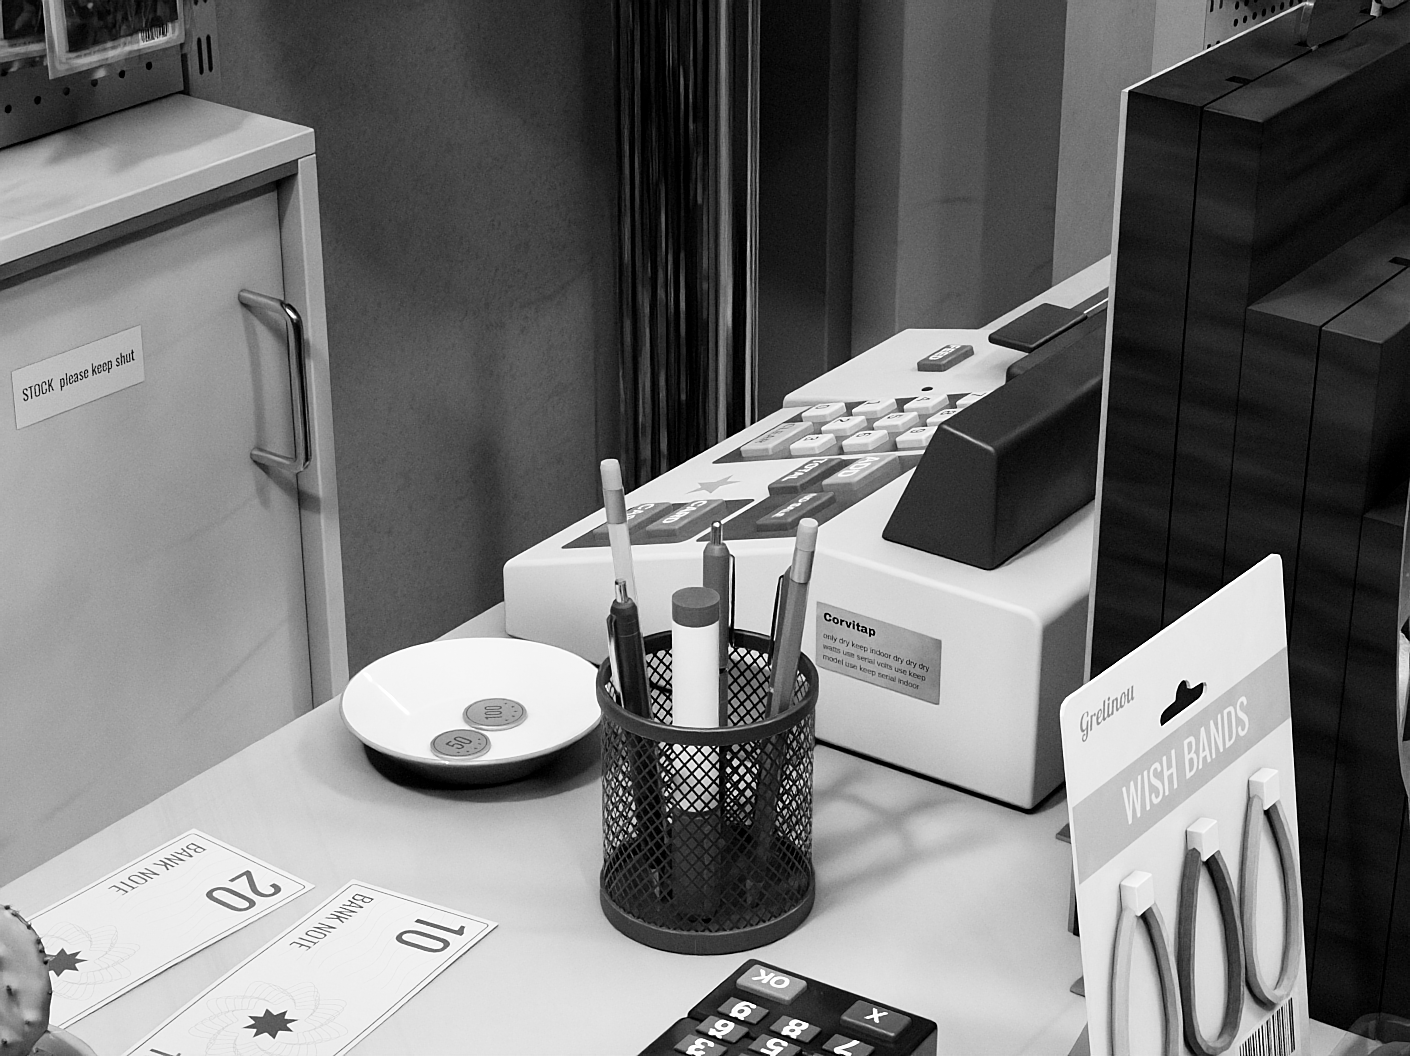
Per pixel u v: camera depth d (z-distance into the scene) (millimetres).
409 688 1265
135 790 2113
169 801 1200
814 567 1234
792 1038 1025
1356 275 1048
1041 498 1240
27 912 1124
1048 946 1149
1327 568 1038
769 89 2755
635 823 1208
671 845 1190
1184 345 1031
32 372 1920
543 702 1271
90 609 2024
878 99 2757
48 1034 827
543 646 1285
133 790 2111
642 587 1284
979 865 1197
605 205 2721
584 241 2708
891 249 2815
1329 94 1026
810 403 1481
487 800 1217
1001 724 1219
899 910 1164
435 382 2574
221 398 2082
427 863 1172
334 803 1207
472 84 2510
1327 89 1024
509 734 1249
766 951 1133
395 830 1192
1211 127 993
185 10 2085
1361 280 1044
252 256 2070
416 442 2573
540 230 2646
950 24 2780
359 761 1237
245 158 2010
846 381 1496
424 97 2461
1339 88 1033
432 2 2438
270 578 2178
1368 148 1071
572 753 1254
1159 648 946
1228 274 1012
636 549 1289
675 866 1111
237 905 1136
